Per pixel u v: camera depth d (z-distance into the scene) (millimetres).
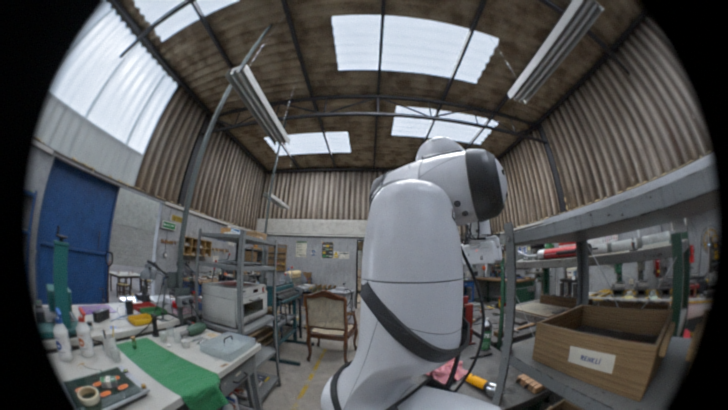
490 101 3126
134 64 951
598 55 1098
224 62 2108
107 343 263
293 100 3207
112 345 286
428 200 176
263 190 6289
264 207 6204
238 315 1134
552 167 3141
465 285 5179
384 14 1667
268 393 1338
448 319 152
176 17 906
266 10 1443
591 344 176
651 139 771
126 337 465
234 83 1242
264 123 1826
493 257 543
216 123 3559
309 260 5819
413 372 141
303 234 5932
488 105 3246
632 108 943
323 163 6146
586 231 237
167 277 886
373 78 2956
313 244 5917
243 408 872
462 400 145
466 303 1133
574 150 2474
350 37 2125
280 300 2229
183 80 2100
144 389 239
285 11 1483
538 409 404
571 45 595
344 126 4379
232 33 1621
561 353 239
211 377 546
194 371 534
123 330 451
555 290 2878
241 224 5100
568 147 2626
